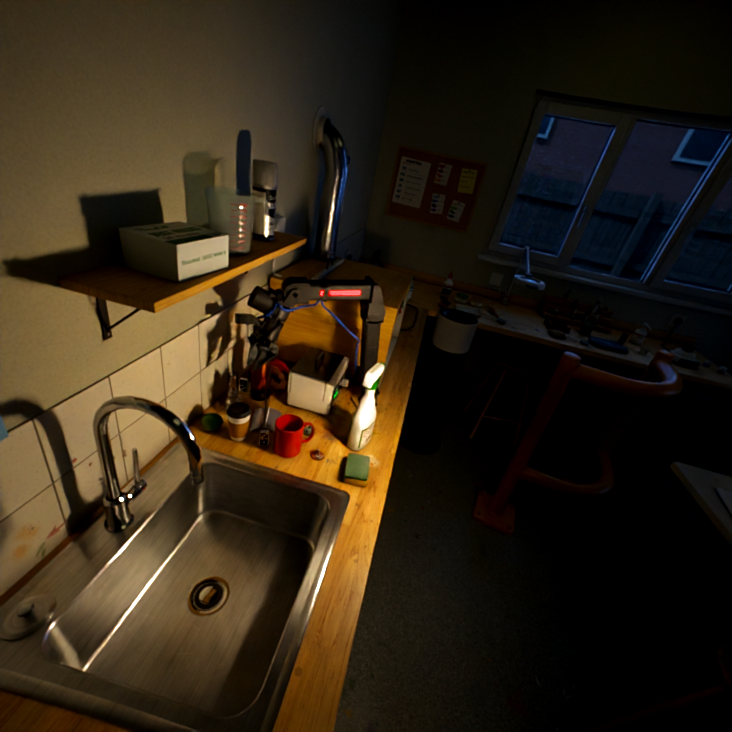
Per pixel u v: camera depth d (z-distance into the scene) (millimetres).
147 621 831
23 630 642
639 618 1868
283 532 1071
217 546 1001
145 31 669
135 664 769
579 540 2205
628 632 1796
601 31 2175
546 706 1481
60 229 606
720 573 2212
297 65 1208
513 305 2899
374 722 1337
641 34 2154
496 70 2329
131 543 805
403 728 1339
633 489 2701
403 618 1644
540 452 2869
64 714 576
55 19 540
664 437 2538
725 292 2678
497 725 1401
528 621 1740
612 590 1967
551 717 1456
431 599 1739
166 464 984
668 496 1471
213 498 1070
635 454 2639
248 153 1063
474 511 2203
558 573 1987
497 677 1526
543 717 1451
